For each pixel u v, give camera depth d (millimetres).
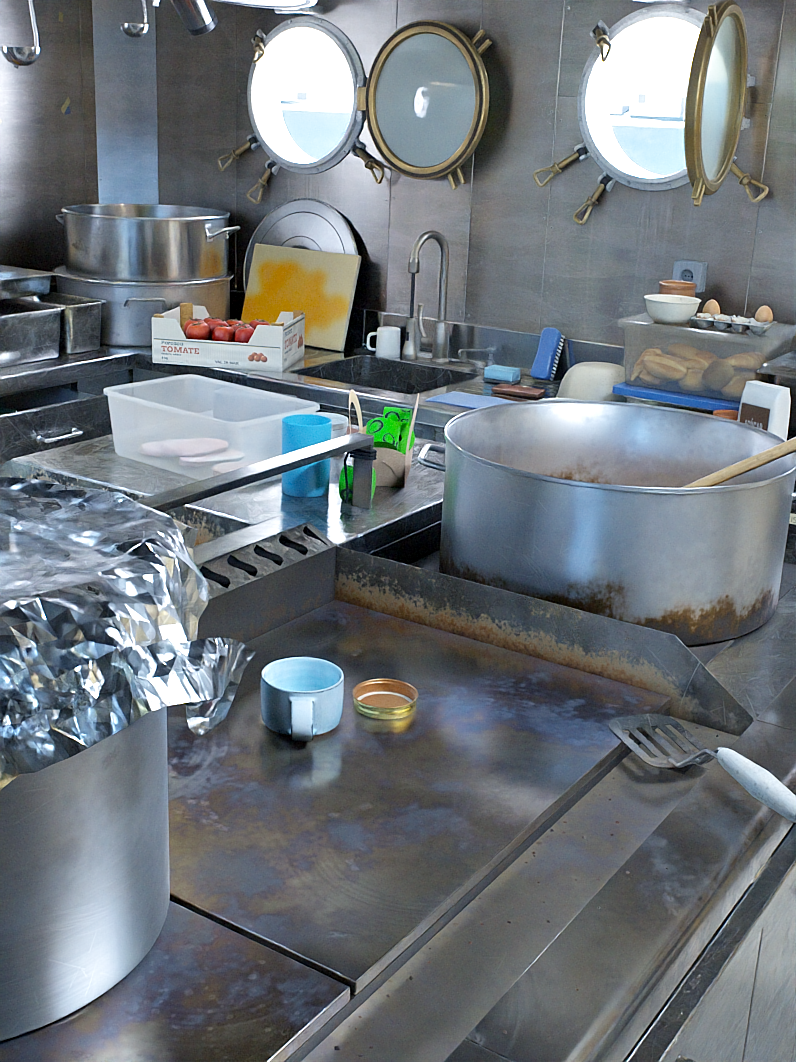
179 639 1019
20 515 1208
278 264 4251
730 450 2240
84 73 4397
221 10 4229
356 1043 1112
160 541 1117
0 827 991
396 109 3880
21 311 3904
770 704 1726
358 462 2171
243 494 2240
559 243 3760
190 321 3885
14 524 1185
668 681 1736
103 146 4511
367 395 3523
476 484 1941
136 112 4483
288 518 2036
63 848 1032
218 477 1870
